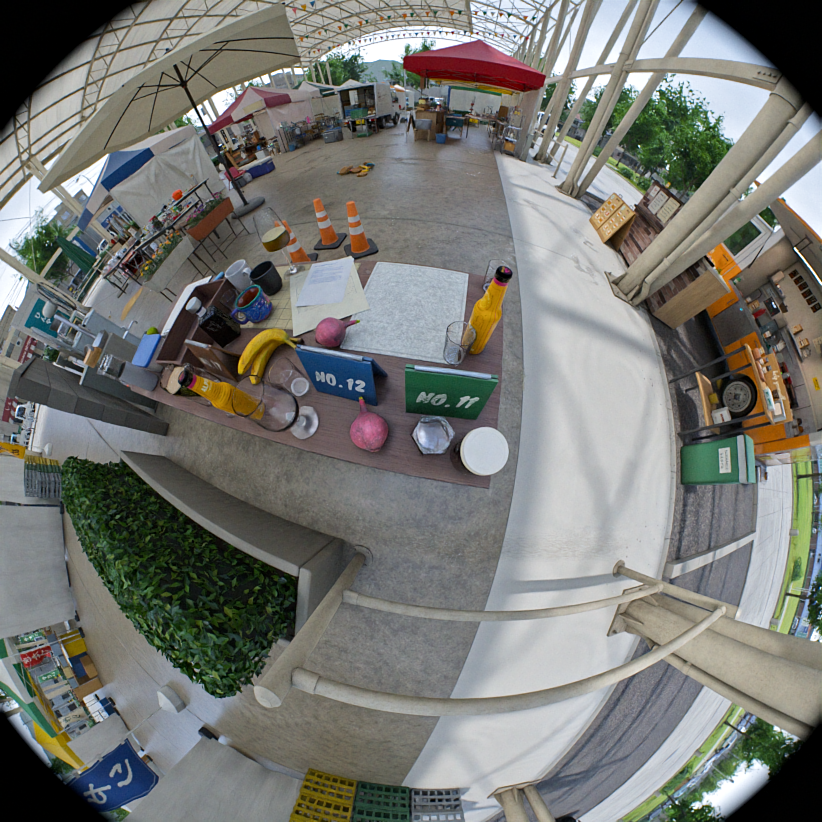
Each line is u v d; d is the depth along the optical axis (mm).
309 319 502
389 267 546
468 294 525
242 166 3619
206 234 1195
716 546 831
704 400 891
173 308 556
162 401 455
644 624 602
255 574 541
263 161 2249
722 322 1063
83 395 437
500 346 487
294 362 476
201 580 374
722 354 1477
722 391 1212
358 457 426
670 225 634
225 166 1145
